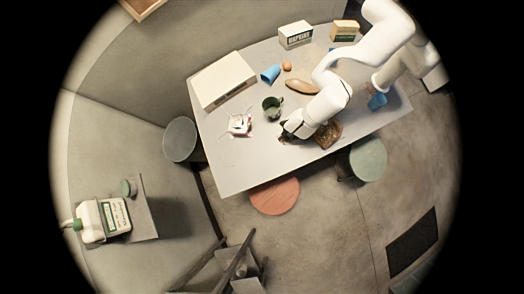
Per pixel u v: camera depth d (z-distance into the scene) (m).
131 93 0.663
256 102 0.704
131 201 0.479
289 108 0.673
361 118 0.605
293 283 1.221
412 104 1.142
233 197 1.425
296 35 0.604
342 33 0.584
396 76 0.447
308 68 0.675
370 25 1.310
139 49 0.460
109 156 0.575
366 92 0.608
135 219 0.468
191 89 0.787
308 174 1.323
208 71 0.697
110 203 0.400
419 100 1.118
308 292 1.175
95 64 0.365
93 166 0.460
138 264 0.486
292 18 0.622
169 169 1.086
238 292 0.624
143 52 0.487
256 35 0.693
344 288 1.101
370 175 0.801
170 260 0.691
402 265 0.973
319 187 1.293
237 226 1.390
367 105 0.603
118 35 0.336
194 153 1.046
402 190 1.106
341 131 0.567
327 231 1.232
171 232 0.824
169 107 0.983
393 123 1.189
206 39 0.604
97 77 0.425
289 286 1.223
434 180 1.002
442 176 0.970
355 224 1.184
